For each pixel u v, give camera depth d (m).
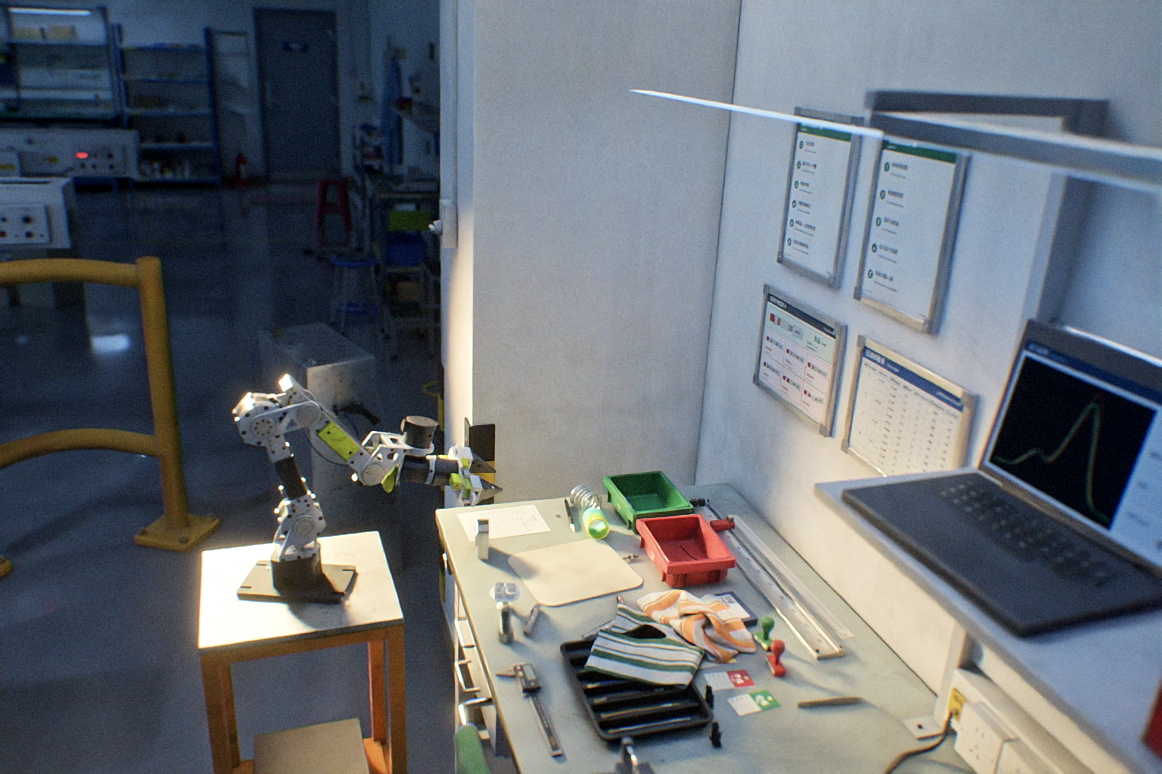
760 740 1.504
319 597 1.848
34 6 10.002
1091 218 1.262
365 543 2.071
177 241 8.368
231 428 4.550
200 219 9.354
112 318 6.131
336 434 1.799
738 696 1.603
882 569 1.777
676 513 2.113
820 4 1.867
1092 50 1.243
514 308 2.284
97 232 8.576
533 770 1.419
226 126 11.383
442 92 2.495
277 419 1.745
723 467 2.432
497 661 1.664
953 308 1.542
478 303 2.254
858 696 1.618
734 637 1.750
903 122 1.066
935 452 1.593
